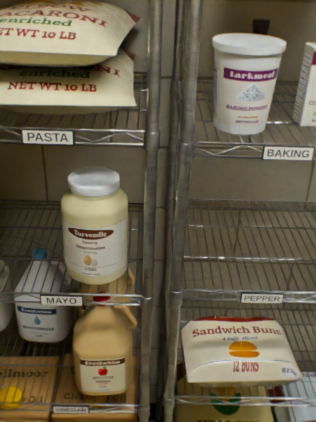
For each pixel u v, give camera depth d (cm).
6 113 136.9
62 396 132.1
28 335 146.5
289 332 178.1
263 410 159.3
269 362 128.0
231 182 147.5
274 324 140.8
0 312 147.9
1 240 158.2
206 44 127.4
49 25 87.5
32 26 87.3
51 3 100.2
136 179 147.1
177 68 127.4
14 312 173.6
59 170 145.7
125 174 146.3
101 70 96.8
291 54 128.6
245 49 87.1
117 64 102.8
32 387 134.4
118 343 124.4
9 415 138.1
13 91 90.6
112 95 91.7
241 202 151.0
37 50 84.3
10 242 158.6
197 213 153.0
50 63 88.4
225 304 160.7
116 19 100.3
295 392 170.7
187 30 82.2
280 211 152.6
